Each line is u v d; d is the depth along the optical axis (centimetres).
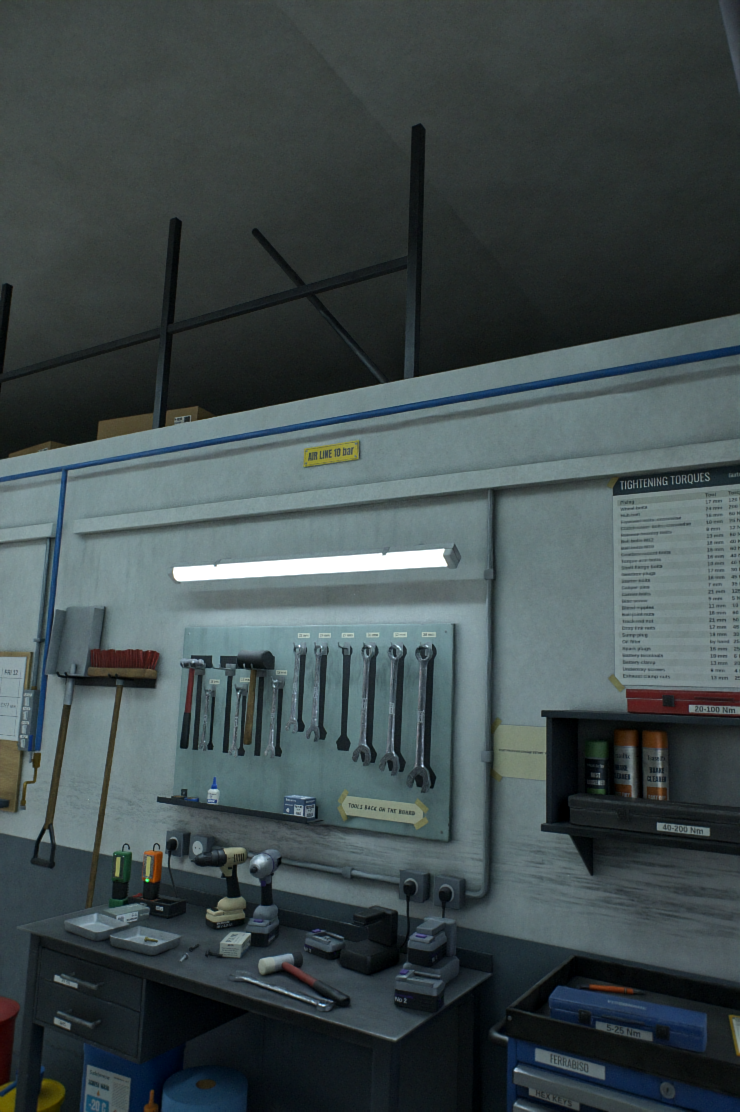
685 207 428.3
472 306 533.4
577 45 323.7
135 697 321.8
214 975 217.4
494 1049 225.3
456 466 261.0
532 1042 171.7
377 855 254.3
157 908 269.9
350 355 572.5
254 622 295.4
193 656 306.2
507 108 360.4
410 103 359.4
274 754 273.9
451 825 242.8
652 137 375.6
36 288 452.4
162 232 423.1
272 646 287.0
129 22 307.5
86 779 329.5
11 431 610.0
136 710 320.4
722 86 342.5
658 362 224.0
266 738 282.1
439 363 602.0
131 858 281.5
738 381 218.9
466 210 438.3
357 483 280.7
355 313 522.1
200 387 586.4
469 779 242.0
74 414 598.5
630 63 331.9
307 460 293.3
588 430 239.3
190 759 299.1
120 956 229.6
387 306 519.4
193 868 292.7
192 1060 279.4
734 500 214.5
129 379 561.5
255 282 475.7
